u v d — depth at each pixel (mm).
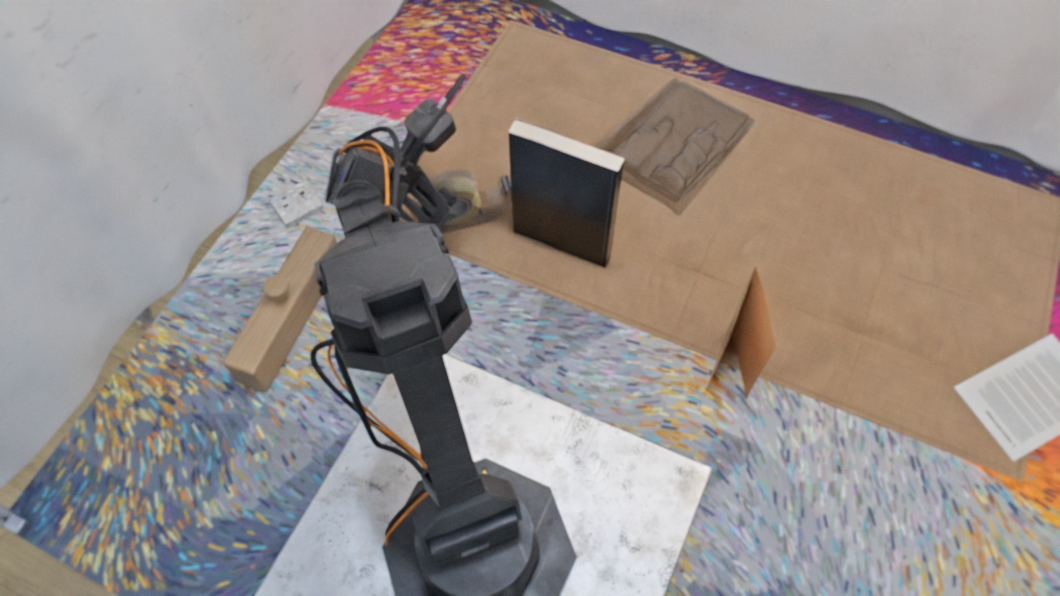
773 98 1257
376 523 919
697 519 928
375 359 581
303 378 1026
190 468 968
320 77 1249
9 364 883
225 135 1104
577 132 1226
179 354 1046
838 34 1169
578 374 1023
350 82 1288
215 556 914
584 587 880
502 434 971
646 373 1022
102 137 893
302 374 1029
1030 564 894
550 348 1043
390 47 1327
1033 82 1093
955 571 892
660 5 1277
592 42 1325
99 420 1001
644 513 920
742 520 926
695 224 1136
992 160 1189
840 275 1090
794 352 1033
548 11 1365
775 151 1202
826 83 1251
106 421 1000
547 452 959
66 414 998
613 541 905
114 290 1015
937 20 1095
